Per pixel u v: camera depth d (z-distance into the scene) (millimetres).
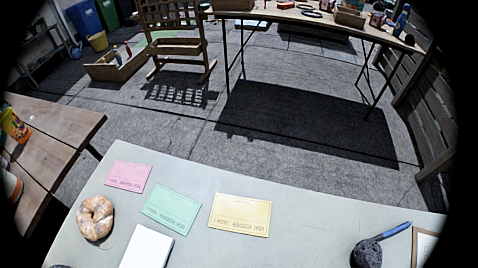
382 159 1154
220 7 1063
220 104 1584
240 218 306
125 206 327
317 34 2384
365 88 1670
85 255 262
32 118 537
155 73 1989
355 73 1844
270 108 1524
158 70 2026
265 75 1825
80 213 287
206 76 1841
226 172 365
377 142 1248
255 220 302
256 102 1576
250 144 1311
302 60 2008
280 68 1905
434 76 960
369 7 4432
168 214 315
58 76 2383
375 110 1465
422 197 927
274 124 1413
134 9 3905
